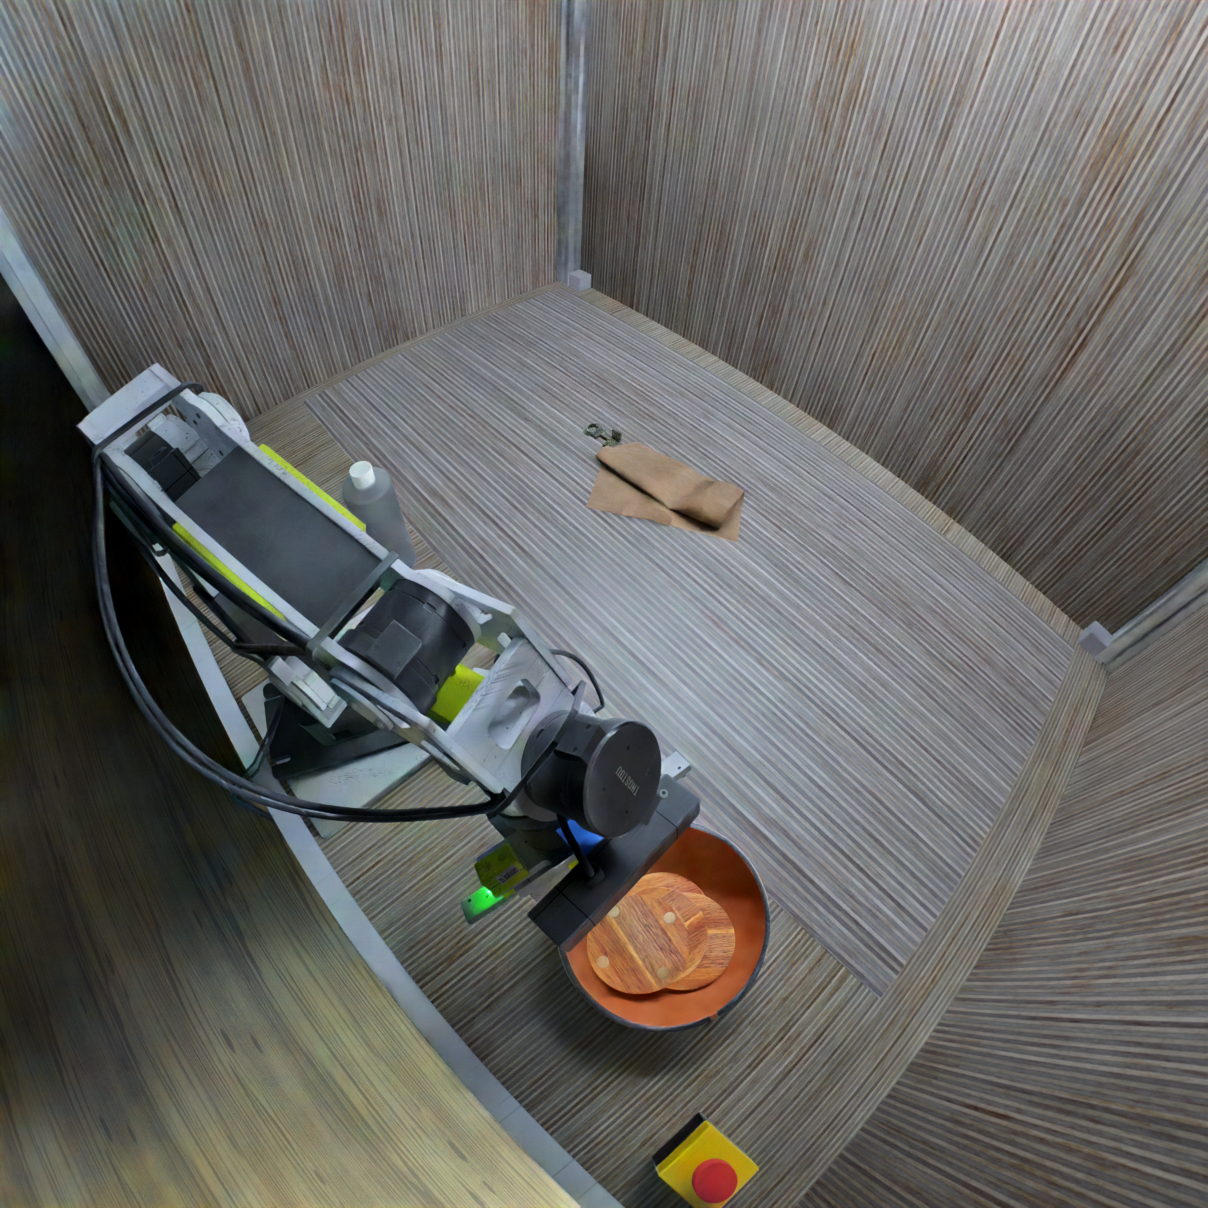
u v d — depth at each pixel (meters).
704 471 0.915
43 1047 0.827
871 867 0.589
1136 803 0.466
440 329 1.124
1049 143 0.459
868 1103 0.445
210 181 0.617
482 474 0.885
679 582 0.792
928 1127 0.359
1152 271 0.456
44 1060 0.812
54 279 0.541
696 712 0.689
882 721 0.691
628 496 0.872
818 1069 0.468
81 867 1.083
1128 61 0.344
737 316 1.008
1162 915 0.323
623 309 1.197
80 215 0.516
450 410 0.970
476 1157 0.866
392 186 0.831
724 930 0.512
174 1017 0.937
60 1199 0.655
